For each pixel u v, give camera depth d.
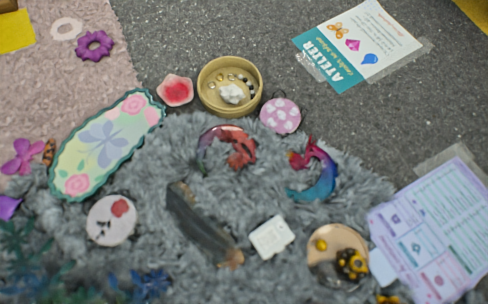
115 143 0.665
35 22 0.830
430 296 0.550
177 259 0.570
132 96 0.724
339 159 0.649
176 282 0.557
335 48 0.803
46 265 0.557
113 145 0.663
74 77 0.758
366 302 0.549
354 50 0.800
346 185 0.628
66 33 0.817
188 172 0.636
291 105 0.702
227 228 0.602
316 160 0.665
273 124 0.682
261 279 0.549
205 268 0.555
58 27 0.822
